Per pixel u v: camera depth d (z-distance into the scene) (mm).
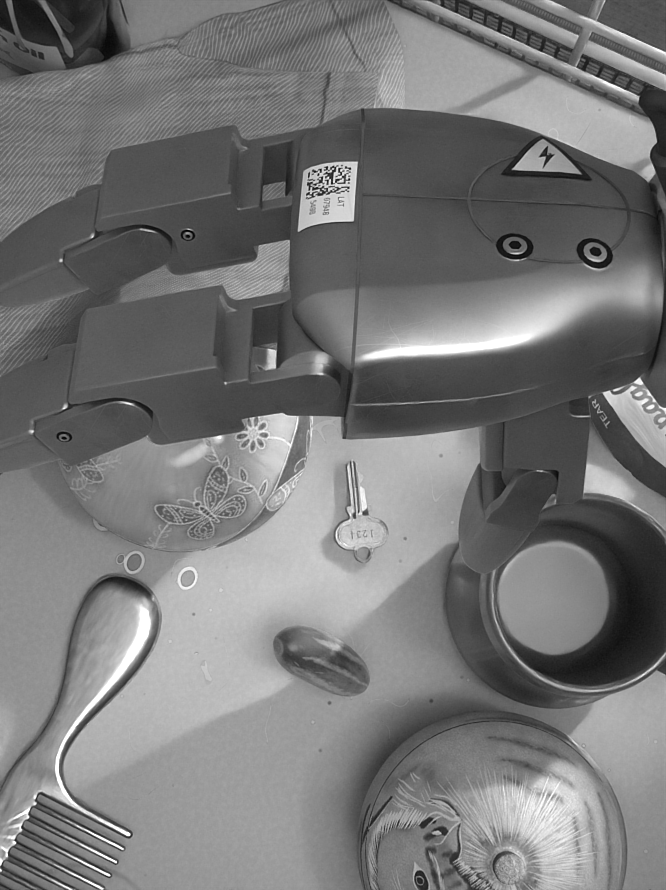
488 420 379
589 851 603
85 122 680
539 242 372
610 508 610
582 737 690
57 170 679
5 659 692
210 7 722
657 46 1550
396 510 700
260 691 691
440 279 364
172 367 366
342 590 696
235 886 683
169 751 688
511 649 594
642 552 638
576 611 685
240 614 694
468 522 463
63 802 680
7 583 695
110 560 696
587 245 372
